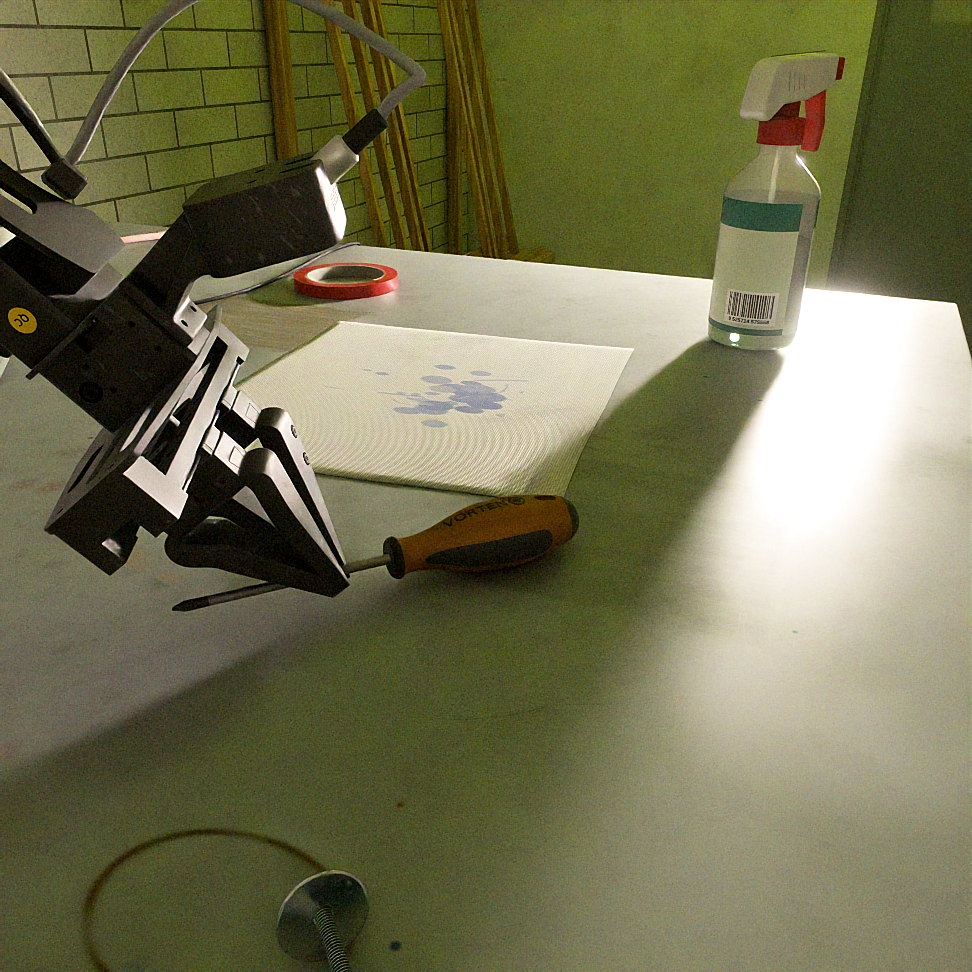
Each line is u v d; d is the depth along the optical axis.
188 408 0.346
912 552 0.432
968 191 3.108
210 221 0.283
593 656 0.358
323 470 0.508
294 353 0.696
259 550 0.354
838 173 3.187
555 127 3.496
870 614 0.385
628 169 3.457
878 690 0.340
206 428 0.333
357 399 0.609
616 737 0.316
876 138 3.147
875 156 3.171
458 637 0.368
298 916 0.233
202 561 0.341
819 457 0.531
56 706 0.329
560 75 3.407
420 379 0.646
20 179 0.301
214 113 2.213
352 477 0.500
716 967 0.238
